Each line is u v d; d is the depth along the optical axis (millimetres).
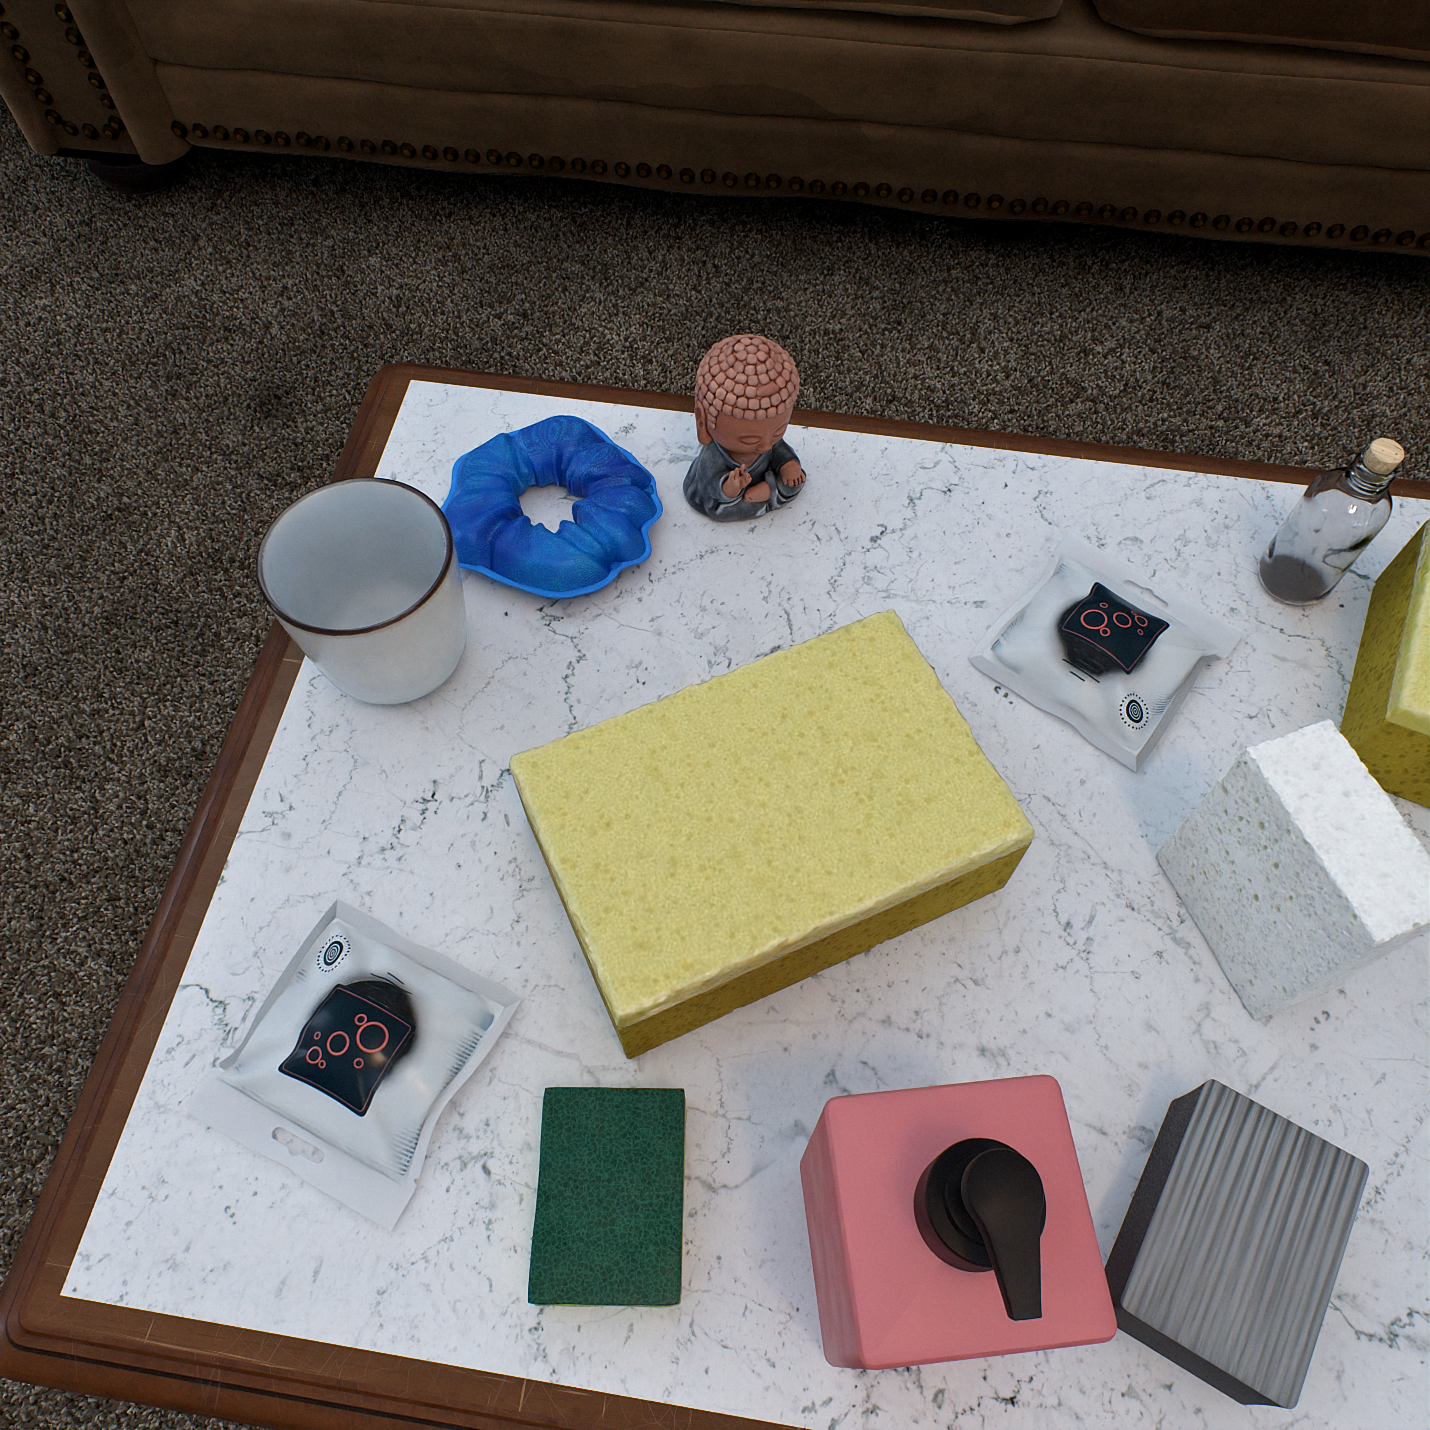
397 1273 460
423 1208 472
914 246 1324
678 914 463
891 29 1067
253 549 1111
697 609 613
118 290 1281
